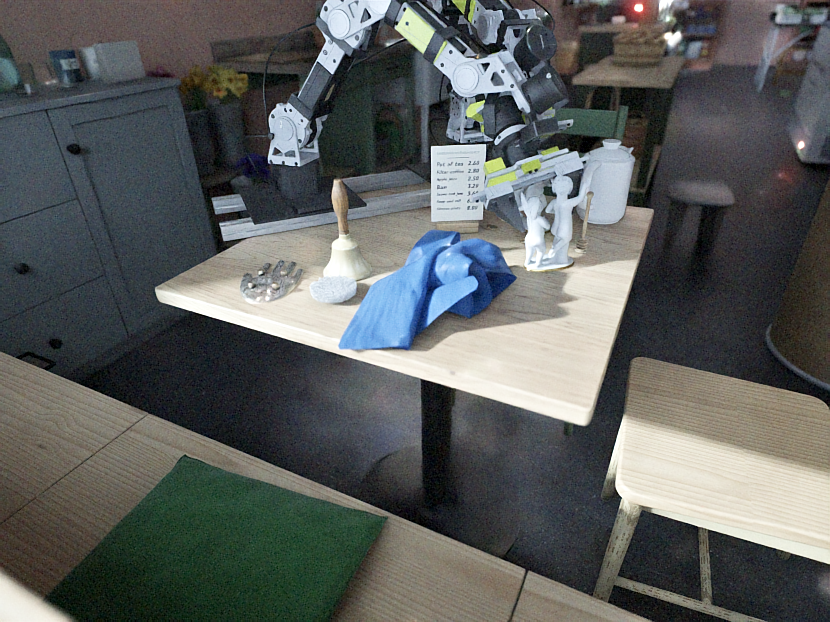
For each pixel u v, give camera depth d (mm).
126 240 1873
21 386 1115
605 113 1493
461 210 1016
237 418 1676
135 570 659
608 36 3986
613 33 3963
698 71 8268
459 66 841
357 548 715
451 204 1008
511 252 947
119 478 894
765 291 2292
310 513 738
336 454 1535
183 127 1973
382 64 2934
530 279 857
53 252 1648
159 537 701
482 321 751
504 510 1342
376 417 1665
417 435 1593
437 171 974
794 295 1804
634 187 2533
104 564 675
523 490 1409
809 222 2943
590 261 908
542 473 1457
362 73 2798
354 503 839
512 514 1333
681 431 957
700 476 869
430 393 1136
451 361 671
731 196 2487
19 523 821
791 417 982
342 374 1858
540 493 1399
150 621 603
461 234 1022
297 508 745
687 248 2687
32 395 1089
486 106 867
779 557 1226
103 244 1790
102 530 807
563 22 8238
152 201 1932
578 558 1237
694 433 952
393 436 1592
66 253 1685
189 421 1669
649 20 3817
